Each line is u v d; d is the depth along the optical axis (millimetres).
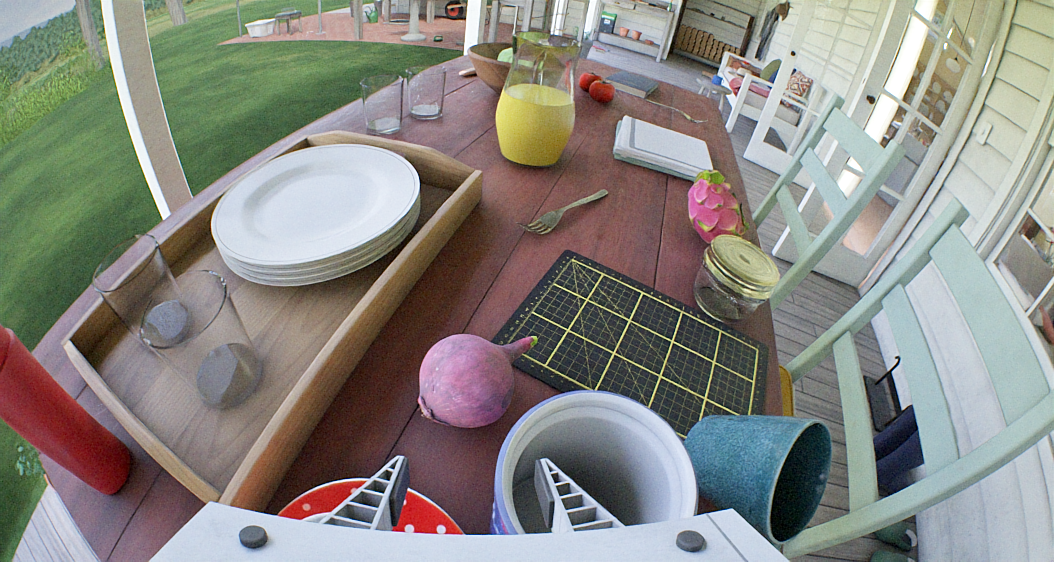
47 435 125
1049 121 420
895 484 940
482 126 706
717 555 63
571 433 223
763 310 451
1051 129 423
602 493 264
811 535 438
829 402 1268
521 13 6047
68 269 1169
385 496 116
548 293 415
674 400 342
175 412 251
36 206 1465
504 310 396
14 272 1042
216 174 1823
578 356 364
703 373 367
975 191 958
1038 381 167
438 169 500
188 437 240
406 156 500
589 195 573
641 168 670
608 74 1168
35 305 972
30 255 1157
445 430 300
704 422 277
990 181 847
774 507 234
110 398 193
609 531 75
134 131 700
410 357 343
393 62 3556
